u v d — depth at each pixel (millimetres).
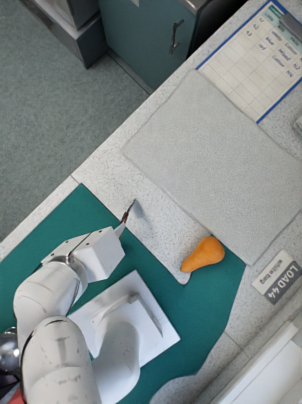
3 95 1767
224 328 821
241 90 861
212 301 824
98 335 726
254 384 711
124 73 1788
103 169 844
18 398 679
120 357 542
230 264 830
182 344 815
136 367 545
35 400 334
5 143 1749
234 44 869
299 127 841
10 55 1783
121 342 594
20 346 461
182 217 839
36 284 454
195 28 987
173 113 853
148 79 1620
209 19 1015
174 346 815
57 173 1744
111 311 741
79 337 399
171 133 850
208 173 844
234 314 825
